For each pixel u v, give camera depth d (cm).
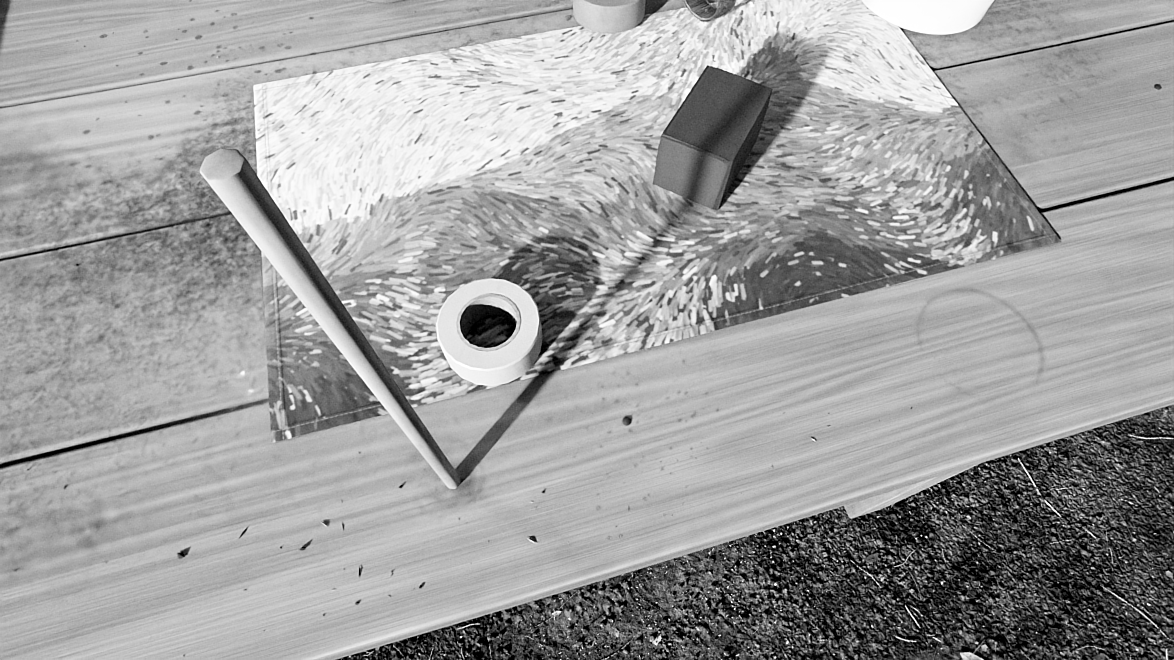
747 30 53.0
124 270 41.5
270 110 48.1
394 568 33.2
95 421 36.8
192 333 39.5
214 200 44.3
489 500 34.9
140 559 33.3
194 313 40.2
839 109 48.8
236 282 41.3
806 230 43.4
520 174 45.4
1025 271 42.3
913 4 51.3
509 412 37.3
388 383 21.8
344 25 53.1
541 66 50.7
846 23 53.6
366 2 54.5
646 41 52.2
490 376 36.5
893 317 40.6
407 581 32.9
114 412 37.0
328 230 43.0
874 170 46.0
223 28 52.7
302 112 48.1
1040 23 54.2
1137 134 48.3
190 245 42.5
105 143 46.7
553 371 38.3
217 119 47.9
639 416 37.3
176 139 47.0
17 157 46.0
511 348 36.3
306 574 33.0
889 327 40.2
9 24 52.6
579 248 42.5
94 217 43.5
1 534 33.8
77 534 33.8
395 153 46.2
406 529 34.2
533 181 45.1
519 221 43.5
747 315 40.3
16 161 45.8
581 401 37.7
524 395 37.8
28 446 36.0
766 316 40.3
